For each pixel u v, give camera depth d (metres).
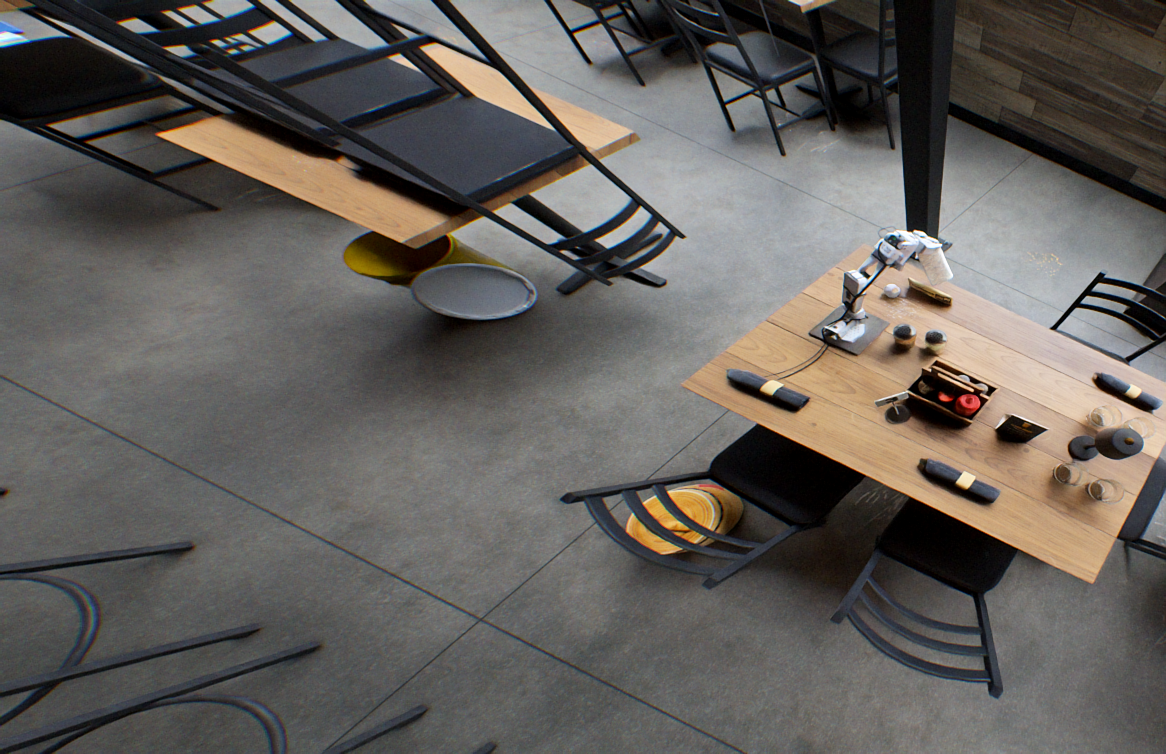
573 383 1.570
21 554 1.137
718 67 1.886
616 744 1.179
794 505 1.128
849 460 0.937
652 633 1.297
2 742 0.766
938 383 0.983
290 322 1.493
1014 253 2.237
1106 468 1.036
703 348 1.715
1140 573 1.632
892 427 0.986
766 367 0.996
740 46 1.678
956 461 0.978
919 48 1.081
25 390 1.286
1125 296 2.243
